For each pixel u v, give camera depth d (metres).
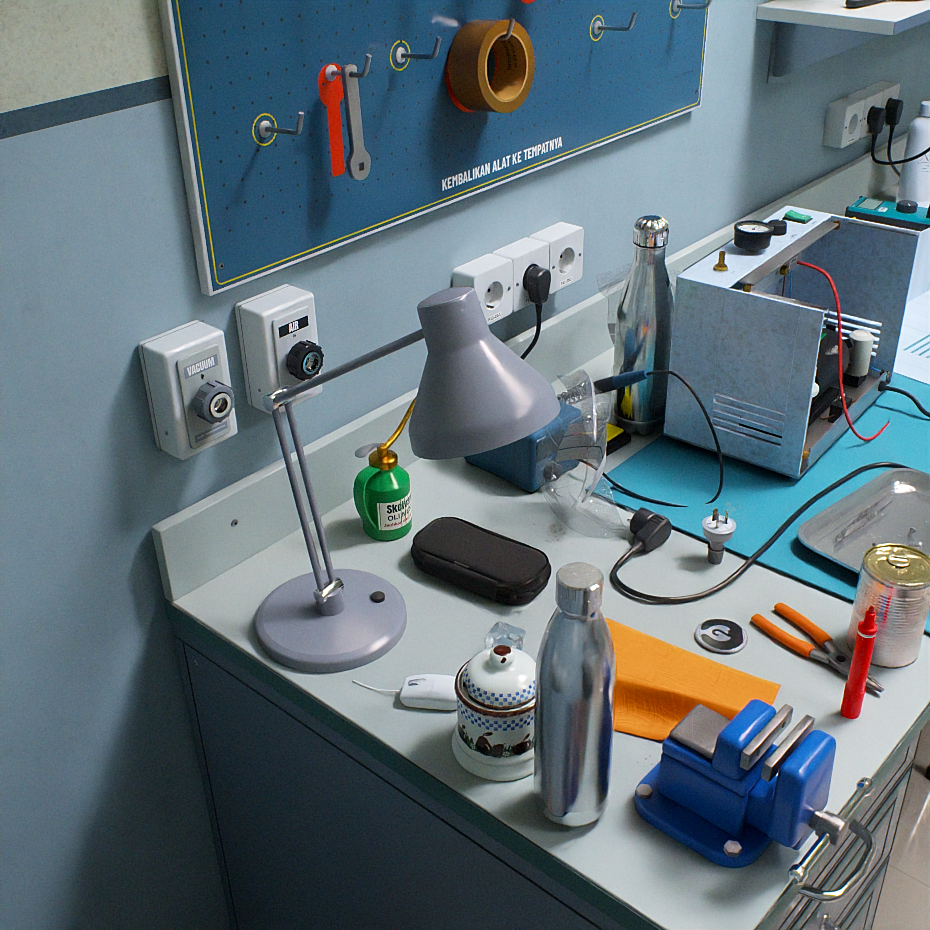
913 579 1.178
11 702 1.254
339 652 1.237
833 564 1.371
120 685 1.366
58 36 1.043
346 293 1.431
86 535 1.254
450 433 0.955
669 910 0.972
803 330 1.415
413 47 1.355
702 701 1.139
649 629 1.286
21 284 1.097
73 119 1.081
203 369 1.229
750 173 2.117
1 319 1.094
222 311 1.292
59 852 1.382
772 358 1.458
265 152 1.243
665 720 1.155
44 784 1.328
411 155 1.412
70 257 1.127
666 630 1.284
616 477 1.547
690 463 1.574
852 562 1.372
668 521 1.409
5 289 1.087
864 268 1.685
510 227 1.634
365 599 1.311
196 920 1.624
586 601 0.922
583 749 0.985
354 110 1.270
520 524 1.468
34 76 1.039
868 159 2.429
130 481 1.275
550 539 1.438
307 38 1.234
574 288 1.808
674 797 1.050
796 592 1.336
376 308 1.481
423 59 1.373
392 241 1.462
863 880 1.383
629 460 1.584
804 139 2.236
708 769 1.004
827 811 0.978
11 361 1.116
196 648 1.360
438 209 1.507
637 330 1.562
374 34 1.303
